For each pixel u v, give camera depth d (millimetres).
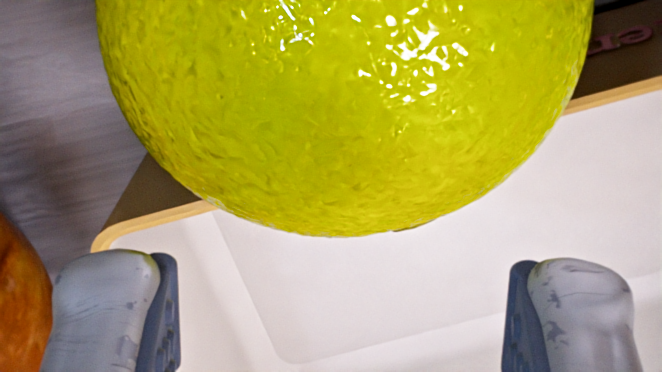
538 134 247
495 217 344
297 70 227
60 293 185
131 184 307
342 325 361
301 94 229
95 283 185
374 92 228
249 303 353
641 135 333
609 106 327
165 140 246
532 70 236
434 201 245
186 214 293
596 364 176
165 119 242
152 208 295
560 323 181
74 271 187
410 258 349
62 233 340
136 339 178
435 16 226
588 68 294
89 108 319
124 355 176
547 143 332
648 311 361
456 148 236
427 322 363
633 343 182
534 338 180
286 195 242
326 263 348
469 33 228
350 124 230
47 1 301
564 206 344
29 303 310
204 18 230
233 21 228
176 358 197
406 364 367
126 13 241
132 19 240
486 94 232
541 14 234
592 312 183
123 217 295
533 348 179
